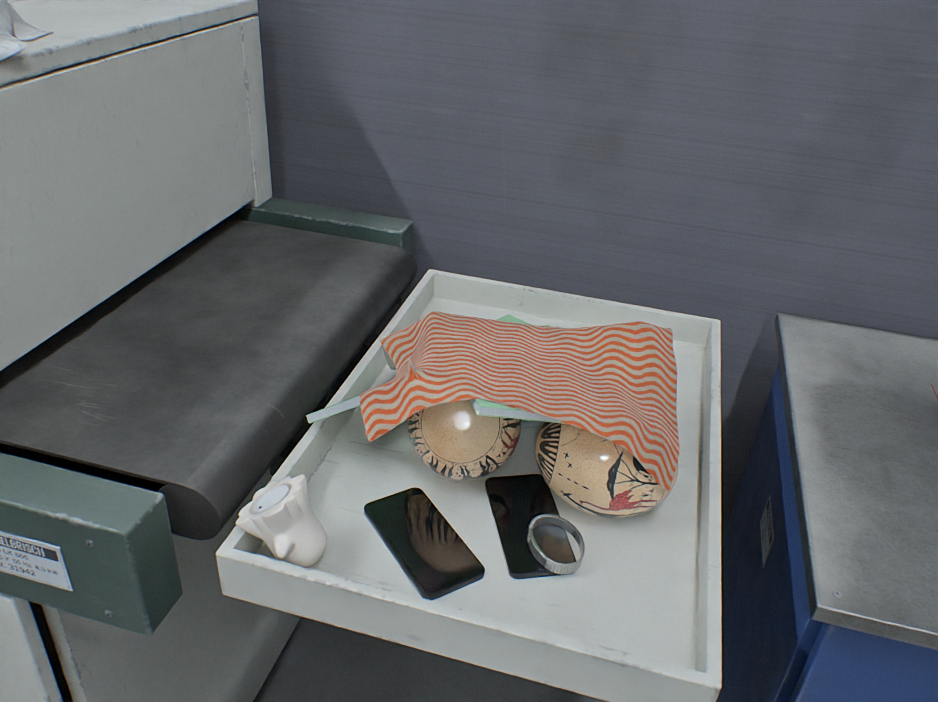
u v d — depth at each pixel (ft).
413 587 2.475
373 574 2.511
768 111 3.754
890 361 3.666
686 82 3.789
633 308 3.867
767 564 3.450
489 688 5.014
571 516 2.789
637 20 3.712
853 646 2.514
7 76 2.482
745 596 3.785
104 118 2.940
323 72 4.254
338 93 4.290
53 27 2.921
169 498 2.446
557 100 3.994
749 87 3.725
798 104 3.704
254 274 3.623
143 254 3.319
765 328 4.298
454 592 2.467
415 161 4.366
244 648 4.296
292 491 2.411
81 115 2.823
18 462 2.383
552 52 3.886
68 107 2.755
